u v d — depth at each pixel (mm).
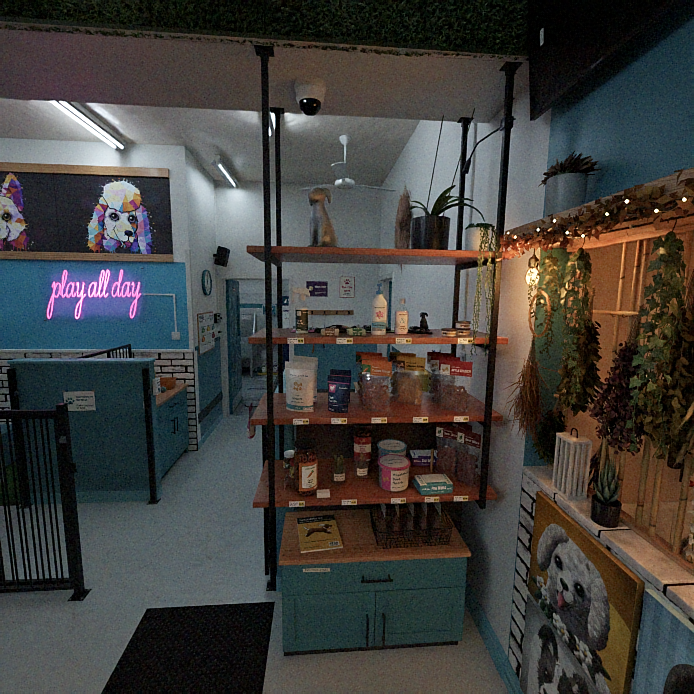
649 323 941
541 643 1492
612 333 1617
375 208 5380
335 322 5558
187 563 2568
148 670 1834
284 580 1805
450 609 1911
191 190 4197
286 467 2008
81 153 3902
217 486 3600
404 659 1908
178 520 3054
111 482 3291
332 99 1787
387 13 1408
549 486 1488
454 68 1533
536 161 1568
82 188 3943
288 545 1889
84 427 3206
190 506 3257
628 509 1735
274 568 2346
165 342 4233
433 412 1766
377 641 1893
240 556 2643
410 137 3685
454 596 1893
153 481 3279
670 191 814
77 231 3996
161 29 1338
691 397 975
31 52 1463
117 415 3215
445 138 2680
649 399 1013
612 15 1049
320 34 1415
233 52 1448
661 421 1015
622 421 1162
